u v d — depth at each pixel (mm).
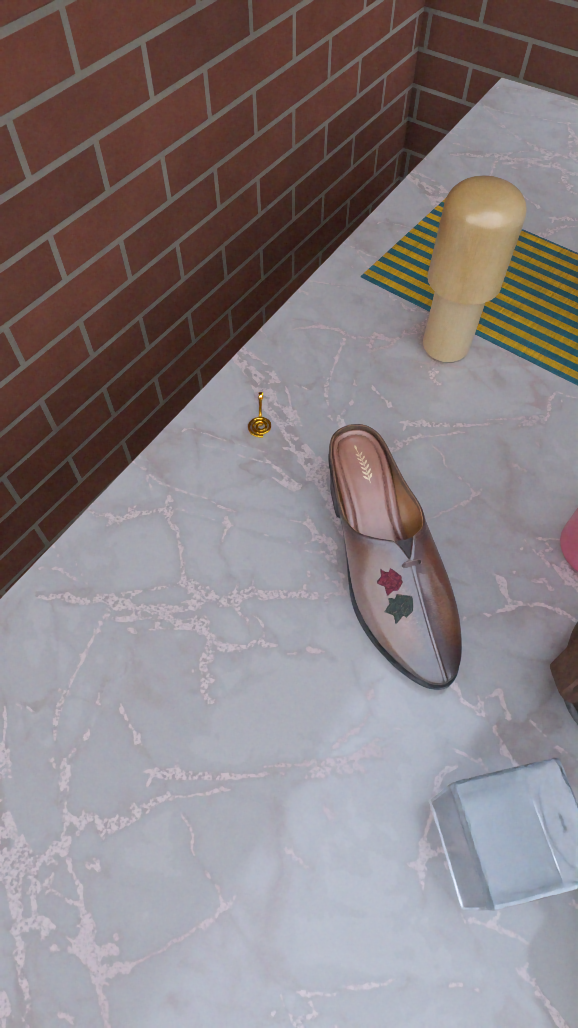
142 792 509
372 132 1308
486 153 966
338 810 503
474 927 463
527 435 692
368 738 531
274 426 698
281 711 542
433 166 949
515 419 704
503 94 1053
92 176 788
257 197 1092
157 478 663
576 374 735
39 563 613
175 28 781
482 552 619
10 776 515
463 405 714
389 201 905
